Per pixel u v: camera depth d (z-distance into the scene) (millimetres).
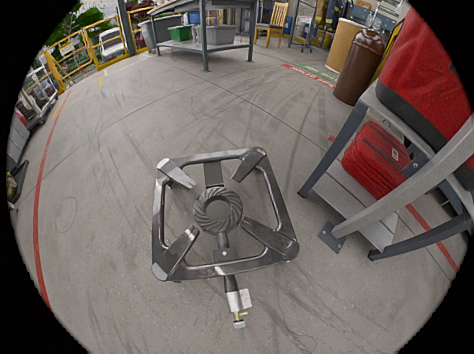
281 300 396
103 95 1202
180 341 288
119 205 546
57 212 458
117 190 586
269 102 1058
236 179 470
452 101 106
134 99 1075
